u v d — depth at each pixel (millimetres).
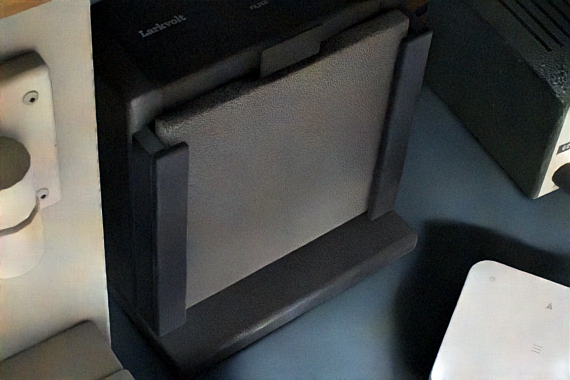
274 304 742
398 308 774
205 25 639
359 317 767
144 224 652
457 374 719
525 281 770
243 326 729
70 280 508
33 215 408
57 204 468
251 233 721
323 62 649
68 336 527
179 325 723
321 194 743
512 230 825
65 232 483
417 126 884
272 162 683
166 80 609
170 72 613
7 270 415
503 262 806
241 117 635
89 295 524
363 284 785
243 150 657
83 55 420
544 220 834
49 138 421
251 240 727
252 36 636
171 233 650
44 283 498
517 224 829
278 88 638
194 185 649
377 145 747
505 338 739
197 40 631
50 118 415
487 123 848
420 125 885
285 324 759
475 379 717
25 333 515
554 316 753
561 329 747
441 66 876
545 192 832
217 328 727
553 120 776
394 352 752
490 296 760
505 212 836
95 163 465
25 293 495
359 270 768
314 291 752
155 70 614
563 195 851
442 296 783
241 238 718
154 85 607
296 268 761
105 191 679
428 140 876
